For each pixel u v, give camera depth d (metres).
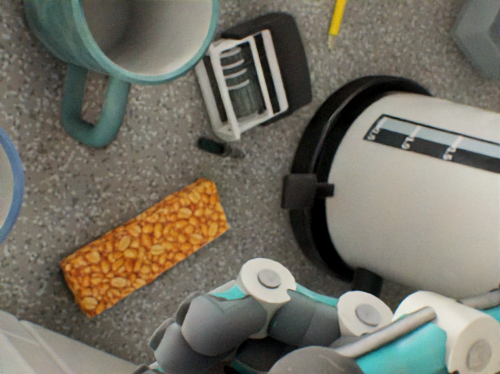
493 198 0.405
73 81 0.375
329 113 0.508
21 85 0.382
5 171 0.306
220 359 0.109
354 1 0.523
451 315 0.088
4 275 0.399
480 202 0.410
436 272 0.448
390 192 0.458
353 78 0.540
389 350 0.084
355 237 0.490
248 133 0.487
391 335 0.085
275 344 0.111
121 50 0.393
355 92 0.513
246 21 0.466
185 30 0.360
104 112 0.333
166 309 0.475
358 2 0.526
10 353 0.317
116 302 0.449
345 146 0.495
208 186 0.457
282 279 0.106
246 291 0.102
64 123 0.370
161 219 0.440
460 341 0.085
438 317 0.089
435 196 0.433
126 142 0.429
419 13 0.571
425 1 0.572
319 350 0.081
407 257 0.460
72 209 0.416
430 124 0.464
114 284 0.429
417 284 0.480
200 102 0.457
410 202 0.446
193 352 0.103
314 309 0.103
